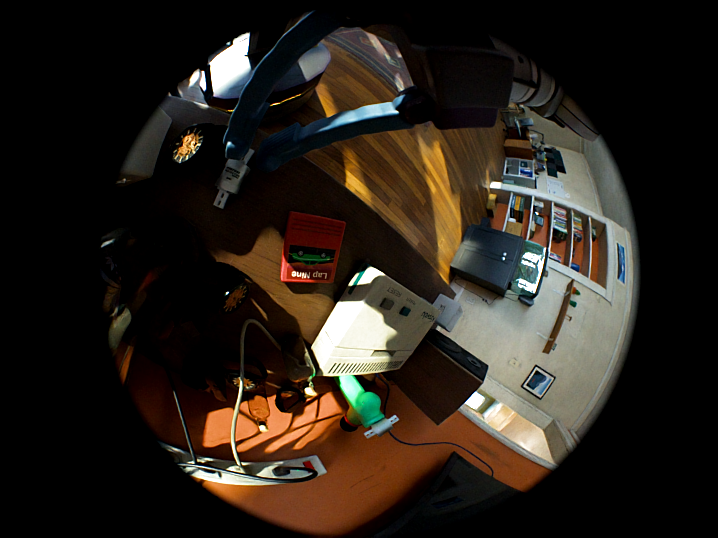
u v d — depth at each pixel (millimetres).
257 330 177
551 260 927
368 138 654
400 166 834
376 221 224
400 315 250
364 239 225
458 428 337
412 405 437
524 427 779
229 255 130
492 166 1651
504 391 850
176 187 57
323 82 357
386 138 703
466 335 1472
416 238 1149
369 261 245
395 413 370
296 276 174
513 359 973
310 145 83
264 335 186
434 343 368
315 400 303
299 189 150
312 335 235
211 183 88
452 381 290
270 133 405
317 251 178
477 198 1569
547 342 743
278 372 220
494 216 1865
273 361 207
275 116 333
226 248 125
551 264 922
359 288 207
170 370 81
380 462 171
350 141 618
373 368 277
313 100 406
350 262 226
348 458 165
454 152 1052
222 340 146
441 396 292
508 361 1008
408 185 924
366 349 238
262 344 187
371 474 131
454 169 1129
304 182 150
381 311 218
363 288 201
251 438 111
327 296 225
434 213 1169
